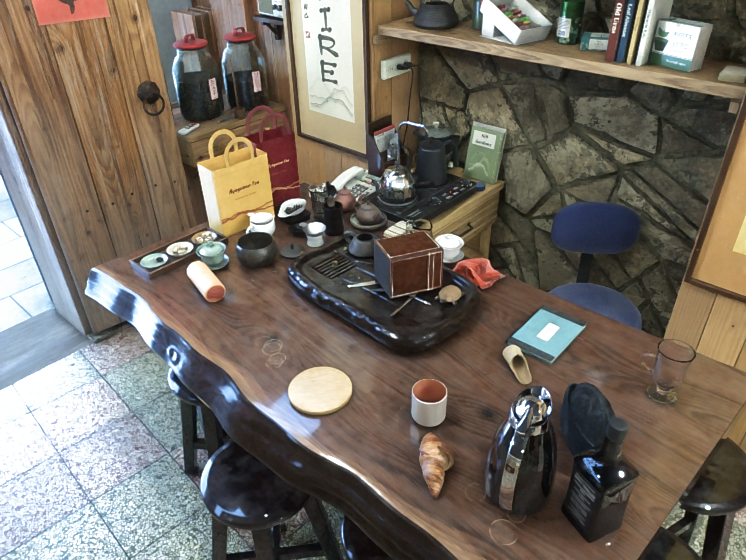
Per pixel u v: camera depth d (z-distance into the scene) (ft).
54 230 8.334
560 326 5.365
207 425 6.052
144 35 7.876
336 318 5.593
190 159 9.115
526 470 3.614
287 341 5.334
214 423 6.032
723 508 4.732
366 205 6.915
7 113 7.363
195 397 5.846
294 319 5.594
